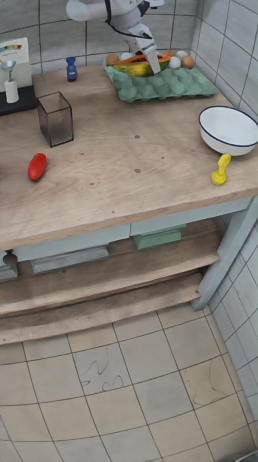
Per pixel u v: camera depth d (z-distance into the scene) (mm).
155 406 1189
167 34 1030
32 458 954
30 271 1051
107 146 795
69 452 1017
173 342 1369
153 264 1093
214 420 1141
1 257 728
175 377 1272
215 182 735
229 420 1135
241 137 830
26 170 736
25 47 809
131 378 1264
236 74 893
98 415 1153
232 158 797
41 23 866
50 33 909
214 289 1303
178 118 881
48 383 1223
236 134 838
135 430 1116
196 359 1323
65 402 1177
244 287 1133
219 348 1354
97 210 678
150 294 1353
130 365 1300
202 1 901
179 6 939
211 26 921
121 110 889
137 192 712
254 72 806
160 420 1148
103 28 952
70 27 914
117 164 759
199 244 1149
